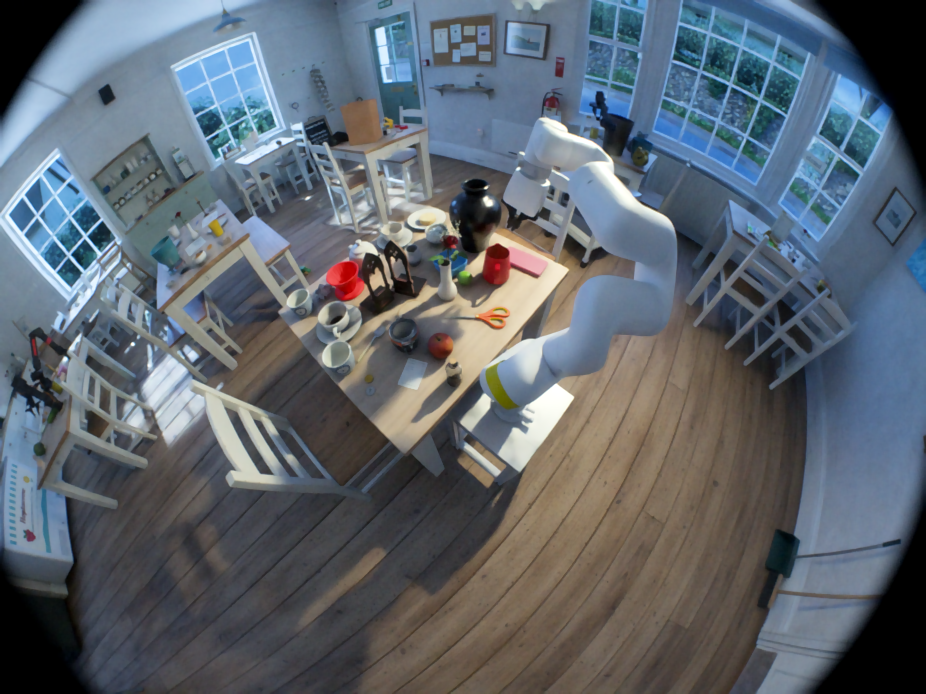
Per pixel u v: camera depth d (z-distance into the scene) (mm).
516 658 734
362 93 3266
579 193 361
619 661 630
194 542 989
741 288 1218
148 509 1046
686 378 1406
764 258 1039
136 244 1973
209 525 1064
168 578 814
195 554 949
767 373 1324
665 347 1540
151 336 1116
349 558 1037
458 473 1256
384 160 2337
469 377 705
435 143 3265
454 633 831
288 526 1110
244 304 2010
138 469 1197
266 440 1370
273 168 3178
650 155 1704
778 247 966
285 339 1763
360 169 2238
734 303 1715
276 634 769
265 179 2641
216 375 1634
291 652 721
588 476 1187
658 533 967
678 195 1971
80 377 911
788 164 935
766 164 1145
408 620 872
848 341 771
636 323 330
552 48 1522
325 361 694
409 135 1951
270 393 1538
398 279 825
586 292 331
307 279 2087
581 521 1073
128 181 1634
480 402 866
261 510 1147
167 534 980
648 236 299
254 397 1527
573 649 721
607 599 838
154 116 1454
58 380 804
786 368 1197
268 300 2000
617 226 301
